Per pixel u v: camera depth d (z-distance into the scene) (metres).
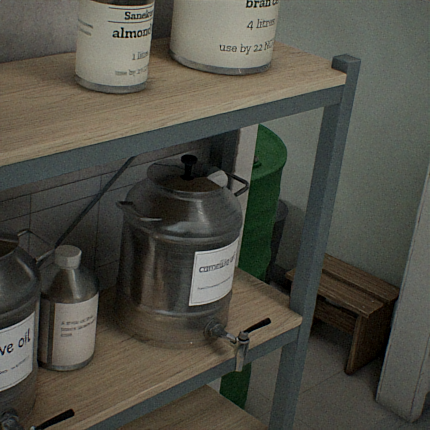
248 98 1.467
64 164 1.254
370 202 3.462
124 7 1.353
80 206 1.731
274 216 2.710
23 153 1.196
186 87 1.468
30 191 1.637
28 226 1.661
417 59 3.196
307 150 3.609
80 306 1.539
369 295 3.372
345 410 3.179
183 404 2.041
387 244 3.452
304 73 1.602
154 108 1.371
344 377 3.346
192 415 2.011
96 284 1.565
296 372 1.886
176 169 1.644
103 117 1.316
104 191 1.711
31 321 1.383
